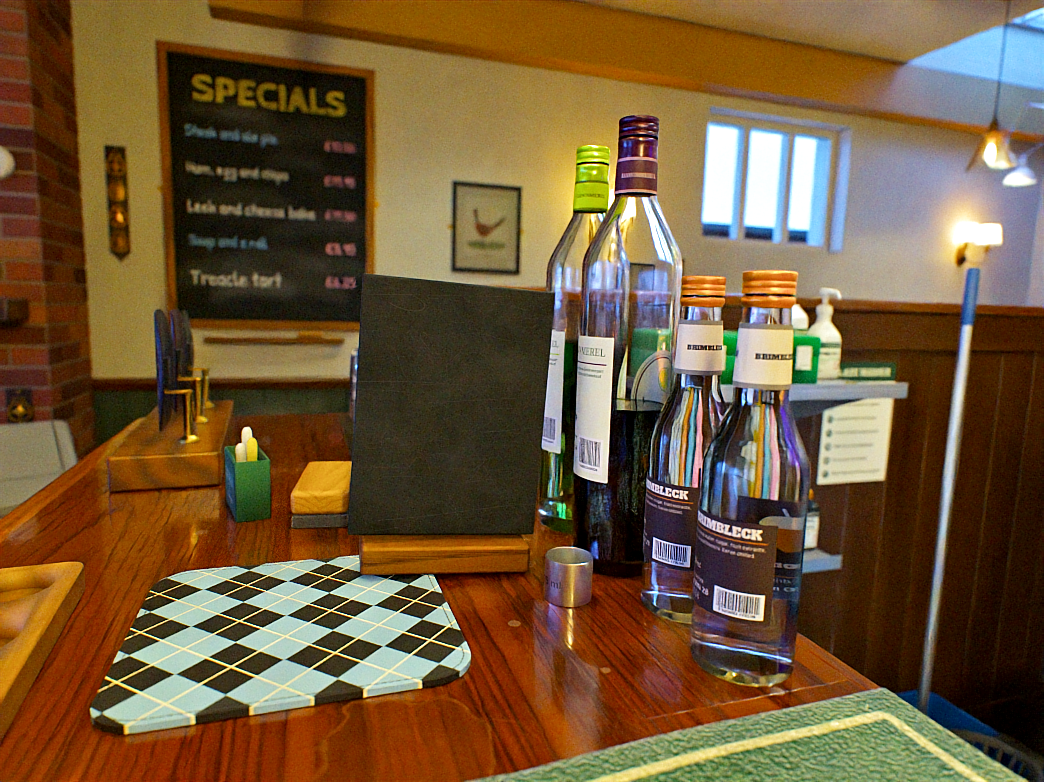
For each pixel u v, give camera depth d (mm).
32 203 2289
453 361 510
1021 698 1942
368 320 489
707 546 378
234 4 2711
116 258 2821
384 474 508
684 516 434
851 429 1613
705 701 357
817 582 1646
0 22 2195
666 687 370
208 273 2933
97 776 289
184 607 438
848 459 1623
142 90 2769
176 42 2767
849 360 1583
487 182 3280
